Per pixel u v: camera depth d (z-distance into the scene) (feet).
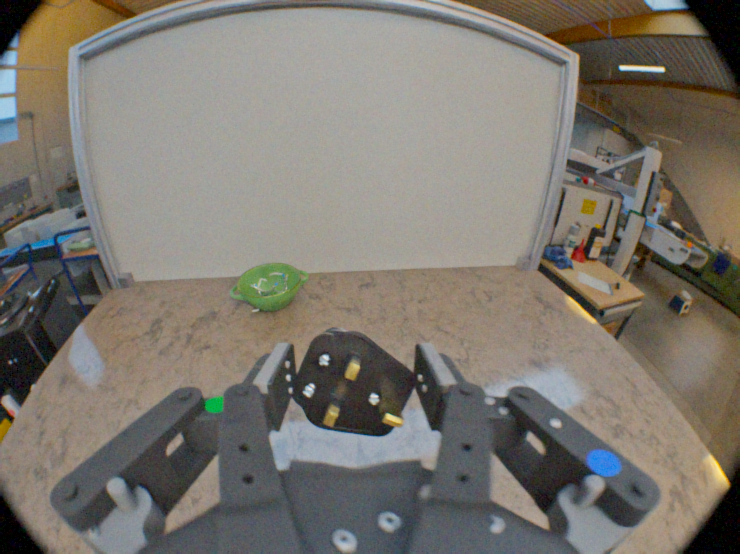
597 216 4.479
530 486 0.178
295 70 1.565
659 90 16.502
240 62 1.453
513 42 1.553
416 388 0.377
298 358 1.549
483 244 2.561
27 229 3.358
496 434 0.231
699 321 5.849
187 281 2.221
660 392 1.090
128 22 0.925
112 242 1.912
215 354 1.507
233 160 1.829
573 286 3.510
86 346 1.335
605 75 23.861
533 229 2.561
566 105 1.767
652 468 0.676
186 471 0.188
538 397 0.226
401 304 2.073
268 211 2.090
